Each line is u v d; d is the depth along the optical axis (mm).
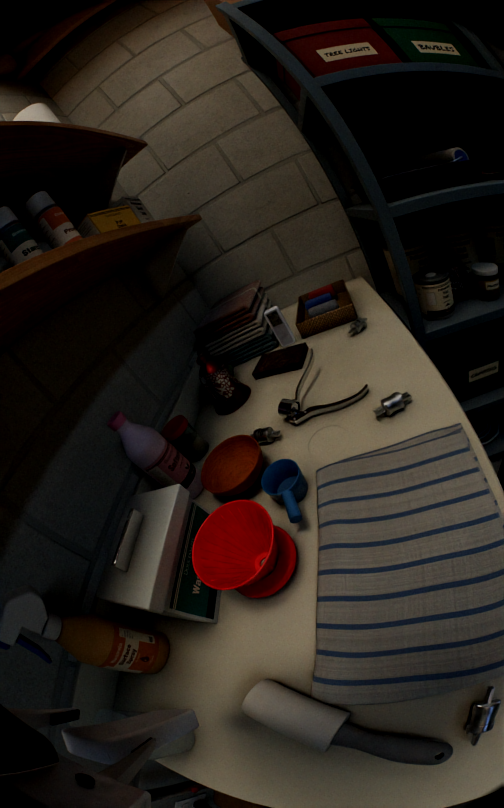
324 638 222
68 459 389
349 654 196
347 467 370
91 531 383
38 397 362
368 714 137
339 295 817
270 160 616
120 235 320
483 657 113
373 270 816
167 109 464
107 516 424
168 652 284
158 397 645
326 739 109
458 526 230
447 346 664
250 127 530
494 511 210
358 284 821
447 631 161
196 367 797
